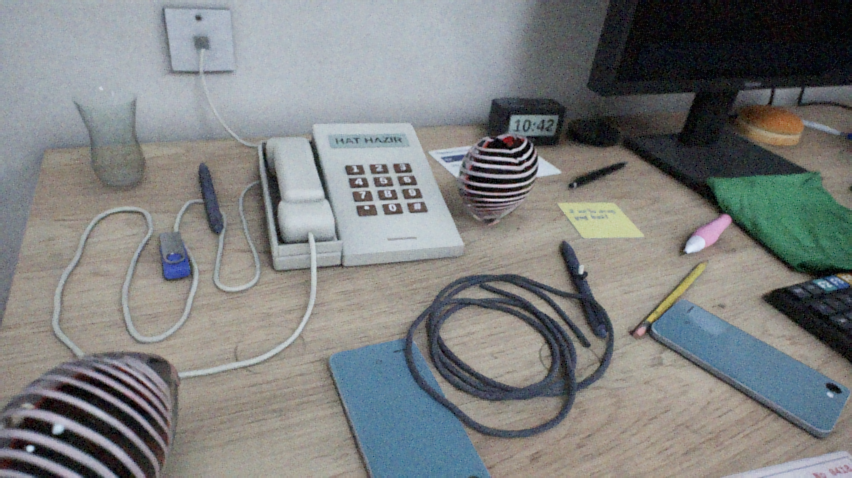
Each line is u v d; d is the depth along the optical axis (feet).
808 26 2.440
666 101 3.318
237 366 1.329
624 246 1.994
